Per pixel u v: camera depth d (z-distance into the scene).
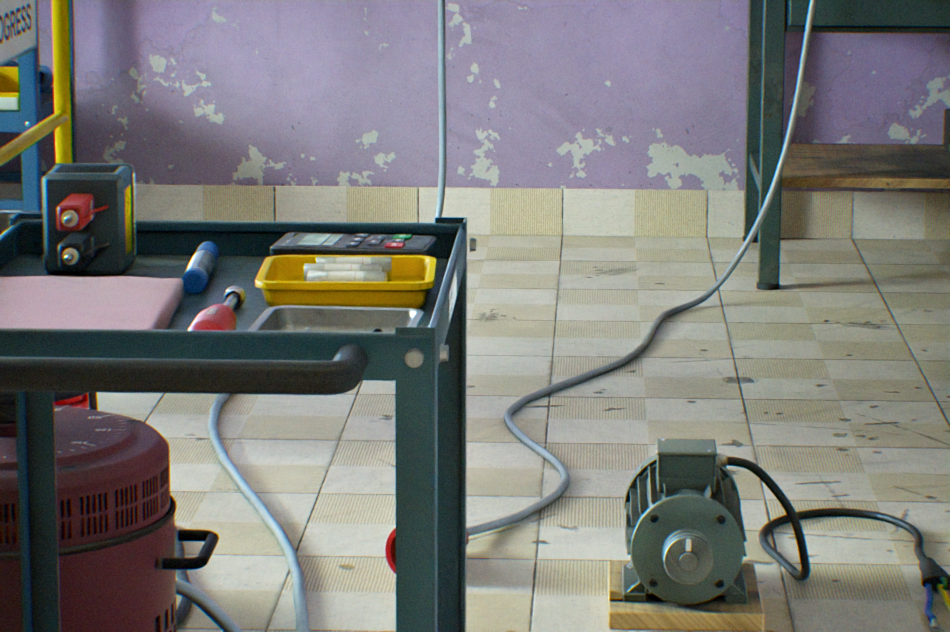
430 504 1.858
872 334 4.891
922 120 5.820
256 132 5.882
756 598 3.273
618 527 3.655
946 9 5.162
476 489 3.843
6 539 2.606
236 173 5.901
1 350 1.848
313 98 5.863
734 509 3.227
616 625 3.224
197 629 3.221
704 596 3.222
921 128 5.824
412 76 5.845
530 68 5.832
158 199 5.910
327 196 5.894
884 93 5.812
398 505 1.859
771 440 4.126
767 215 5.267
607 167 5.866
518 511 3.687
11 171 5.829
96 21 5.849
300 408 4.318
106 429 2.737
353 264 2.111
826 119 5.828
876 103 5.817
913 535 3.599
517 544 3.574
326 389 1.777
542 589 3.381
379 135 5.872
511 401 4.370
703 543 3.167
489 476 3.913
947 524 3.675
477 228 5.895
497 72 5.836
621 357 4.695
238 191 5.900
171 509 2.778
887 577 3.436
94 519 2.641
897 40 5.790
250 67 5.855
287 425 4.208
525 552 3.538
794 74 5.812
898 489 3.851
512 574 3.443
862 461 4.004
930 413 4.300
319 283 2.054
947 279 5.412
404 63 5.841
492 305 5.138
